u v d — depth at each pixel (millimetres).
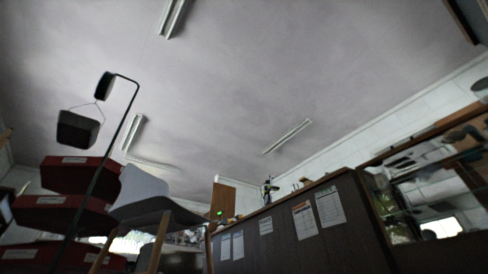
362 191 1528
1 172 4242
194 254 2303
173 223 1023
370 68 2985
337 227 1521
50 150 4286
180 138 4100
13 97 3209
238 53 2752
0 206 1274
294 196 1954
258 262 2047
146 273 738
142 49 2673
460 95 2887
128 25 2443
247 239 2306
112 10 2316
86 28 2456
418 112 3243
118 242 4765
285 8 2349
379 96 3400
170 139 4115
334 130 4040
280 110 3583
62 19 2373
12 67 2818
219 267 2555
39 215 1307
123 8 2303
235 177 5409
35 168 4763
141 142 4164
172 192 6005
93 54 2707
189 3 2283
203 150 4436
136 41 2591
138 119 3589
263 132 4028
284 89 3235
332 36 2611
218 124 3815
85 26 2438
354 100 3452
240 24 2469
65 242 972
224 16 2396
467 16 564
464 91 2866
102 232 1629
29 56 2704
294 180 4901
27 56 2703
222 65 2883
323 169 4335
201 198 6394
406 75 3096
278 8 2347
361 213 1418
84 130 1201
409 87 3273
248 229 2353
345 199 1545
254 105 3477
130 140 3979
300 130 3937
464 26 608
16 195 1367
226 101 3392
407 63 2939
